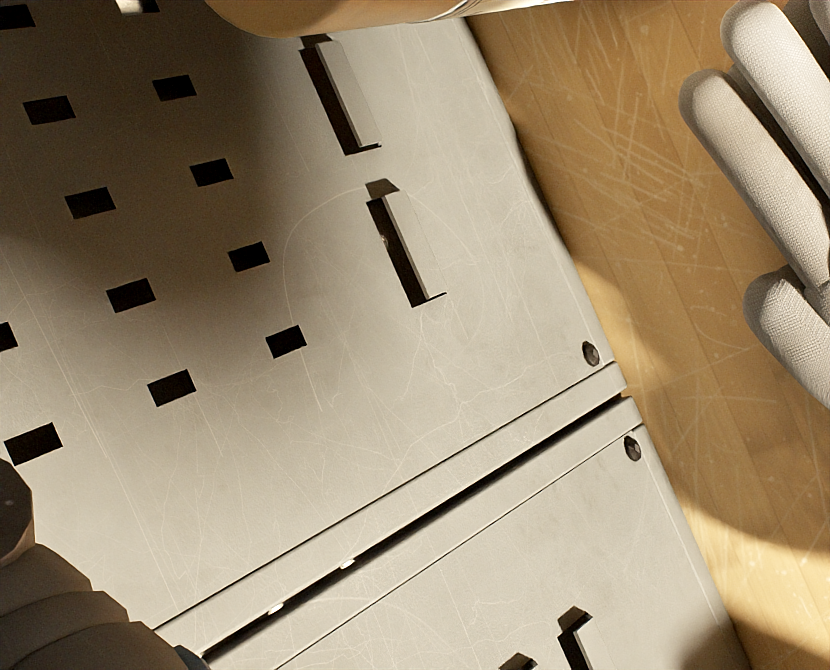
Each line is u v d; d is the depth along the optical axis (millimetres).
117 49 456
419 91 568
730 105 532
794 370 544
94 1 456
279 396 460
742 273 578
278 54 513
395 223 521
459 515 504
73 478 393
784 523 592
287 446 455
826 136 517
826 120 516
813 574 590
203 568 416
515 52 604
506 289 568
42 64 432
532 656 509
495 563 511
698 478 605
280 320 471
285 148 499
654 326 600
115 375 415
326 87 667
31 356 396
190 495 421
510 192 592
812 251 530
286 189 493
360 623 454
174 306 440
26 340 397
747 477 595
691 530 612
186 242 452
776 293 541
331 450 469
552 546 537
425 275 523
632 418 604
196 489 423
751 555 601
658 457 609
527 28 599
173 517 414
